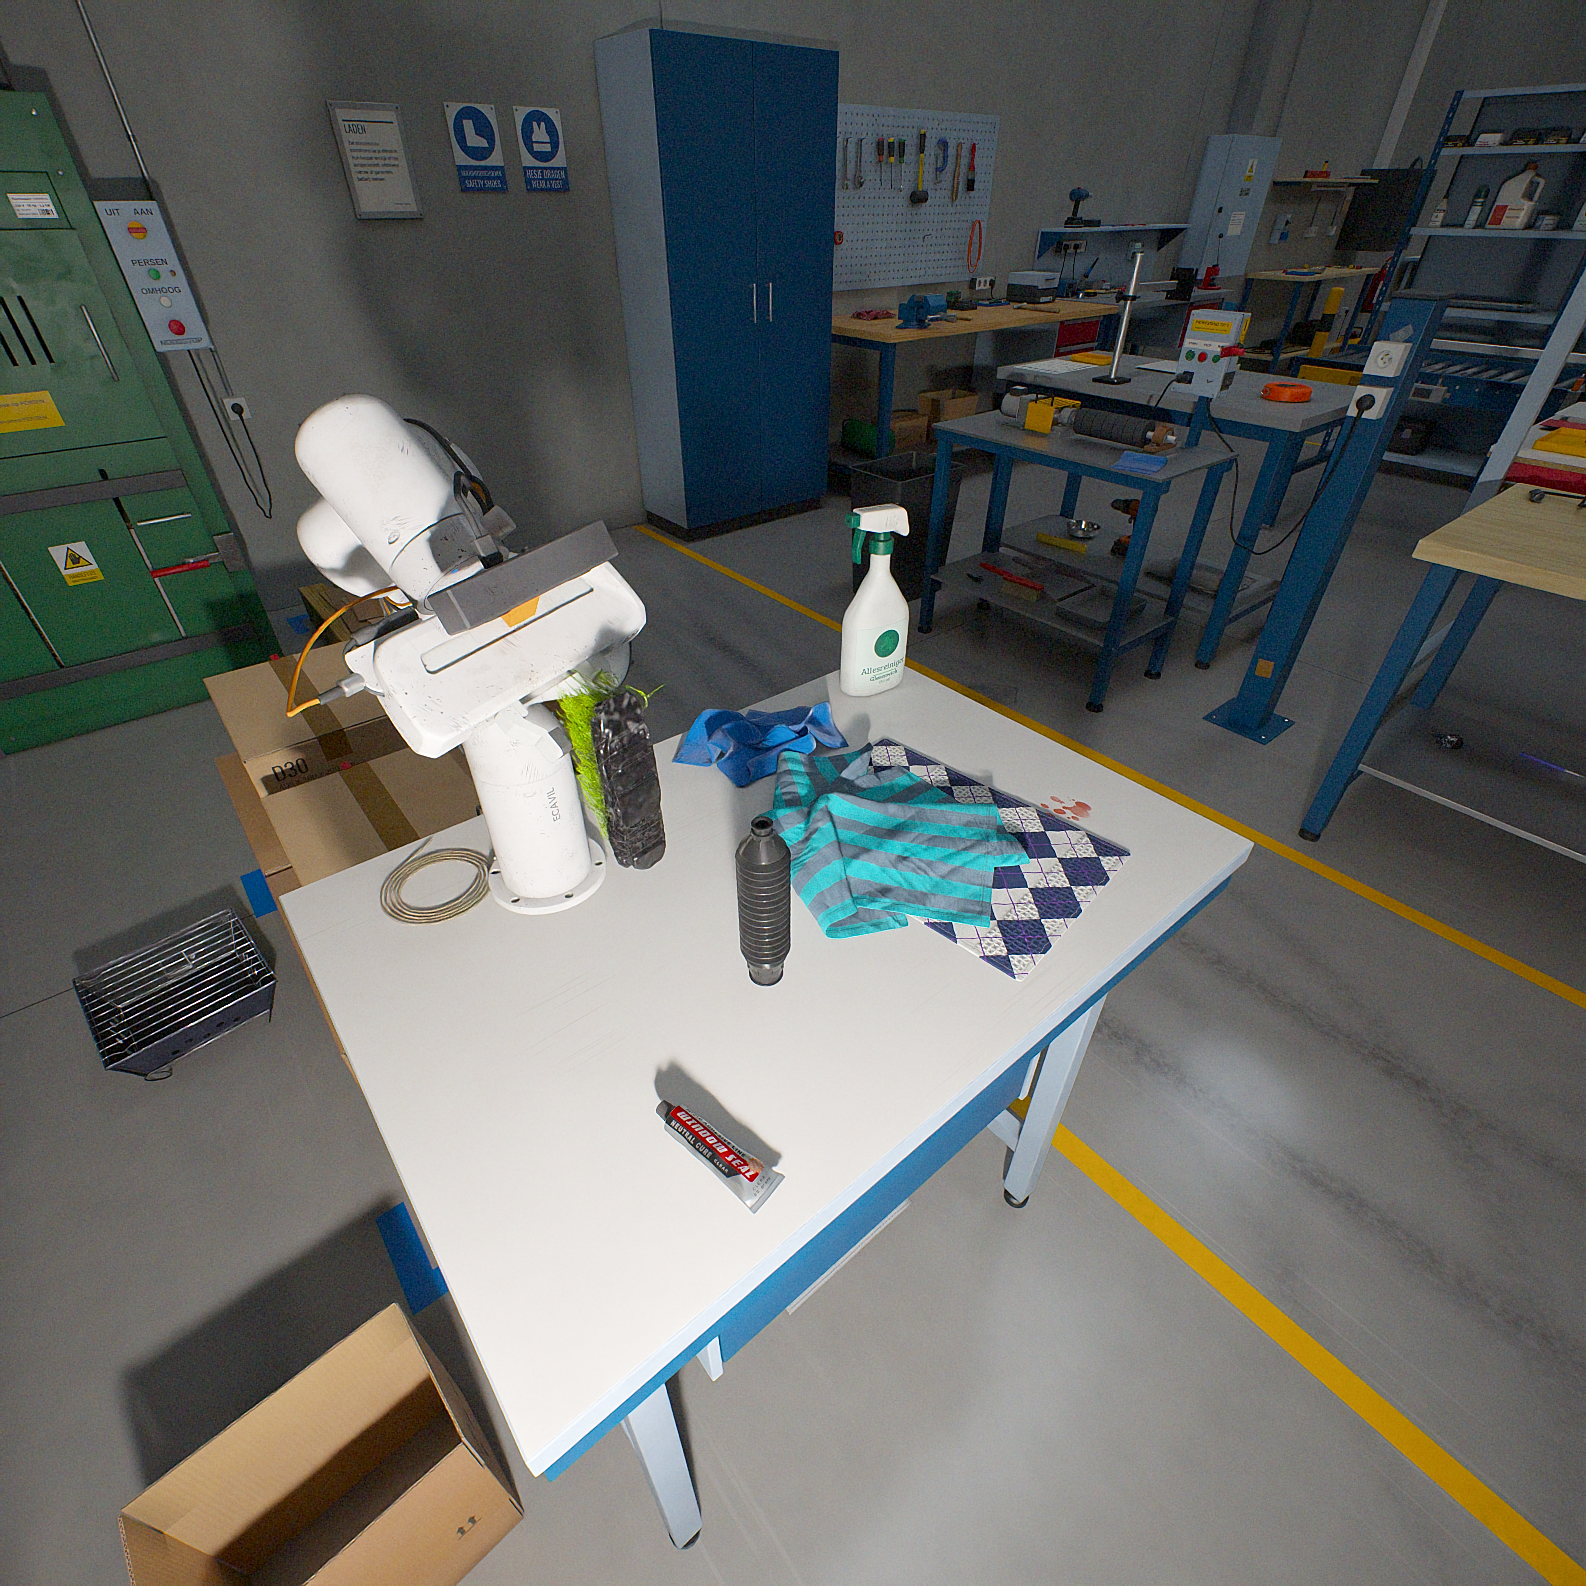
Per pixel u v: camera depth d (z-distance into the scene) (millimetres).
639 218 3444
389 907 838
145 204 2217
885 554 1077
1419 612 1847
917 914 825
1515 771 2150
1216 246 6237
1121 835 933
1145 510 2399
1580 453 2124
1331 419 2619
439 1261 561
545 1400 496
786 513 4516
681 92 3131
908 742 1090
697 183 3328
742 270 3629
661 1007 735
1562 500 1986
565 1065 686
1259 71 5770
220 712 1572
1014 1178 1399
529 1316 533
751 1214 586
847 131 4102
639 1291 545
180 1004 1746
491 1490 997
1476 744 2255
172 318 2359
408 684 497
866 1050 698
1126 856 899
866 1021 723
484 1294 544
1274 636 2546
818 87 3458
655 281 3526
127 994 1742
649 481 4219
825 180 3678
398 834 1273
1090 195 5202
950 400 4855
